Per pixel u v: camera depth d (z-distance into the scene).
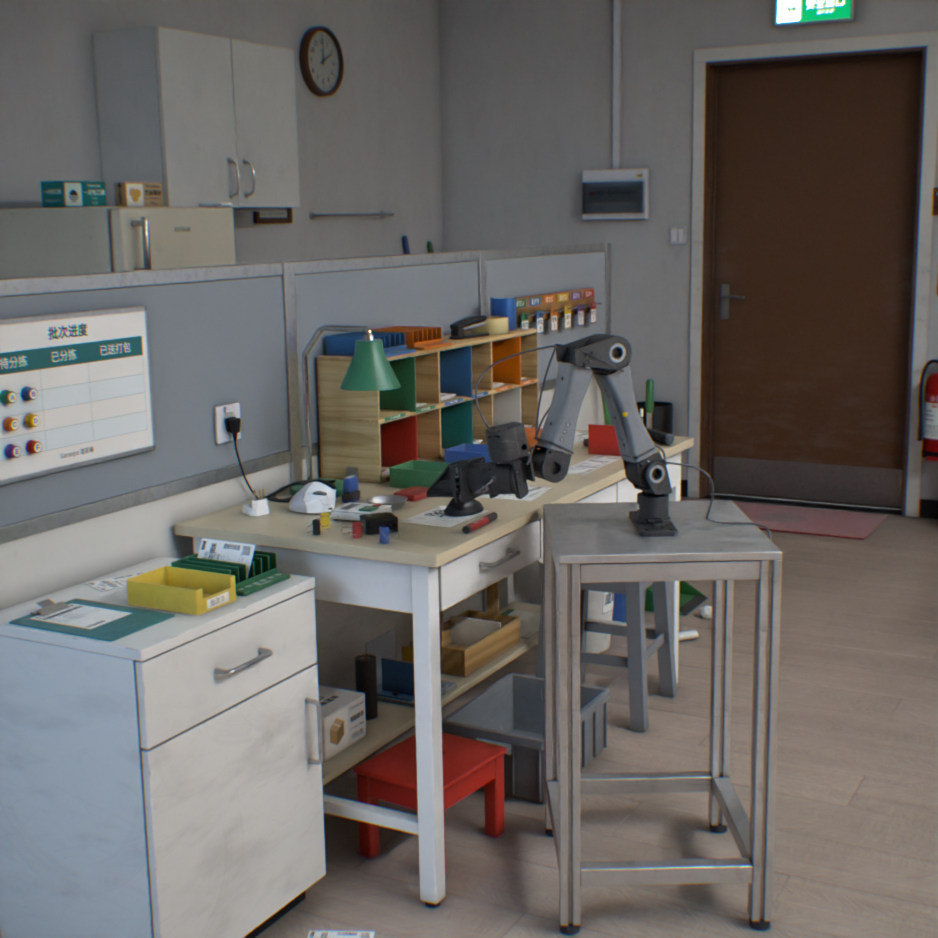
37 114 4.544
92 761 2.293
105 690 2.247
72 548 2.598
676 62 6.293
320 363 3.257
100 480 2.647
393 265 3.554
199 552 2.625
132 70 4.674
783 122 6.195
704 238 6.365
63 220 4.177
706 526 2.676
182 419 2.851
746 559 2.470
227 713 2.409
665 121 6.368
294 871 2.637
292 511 2.943
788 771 3.358
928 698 3.844
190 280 2.838
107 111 4.760
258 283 3.048
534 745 3.154
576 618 2.487
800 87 6.131
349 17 6.140
